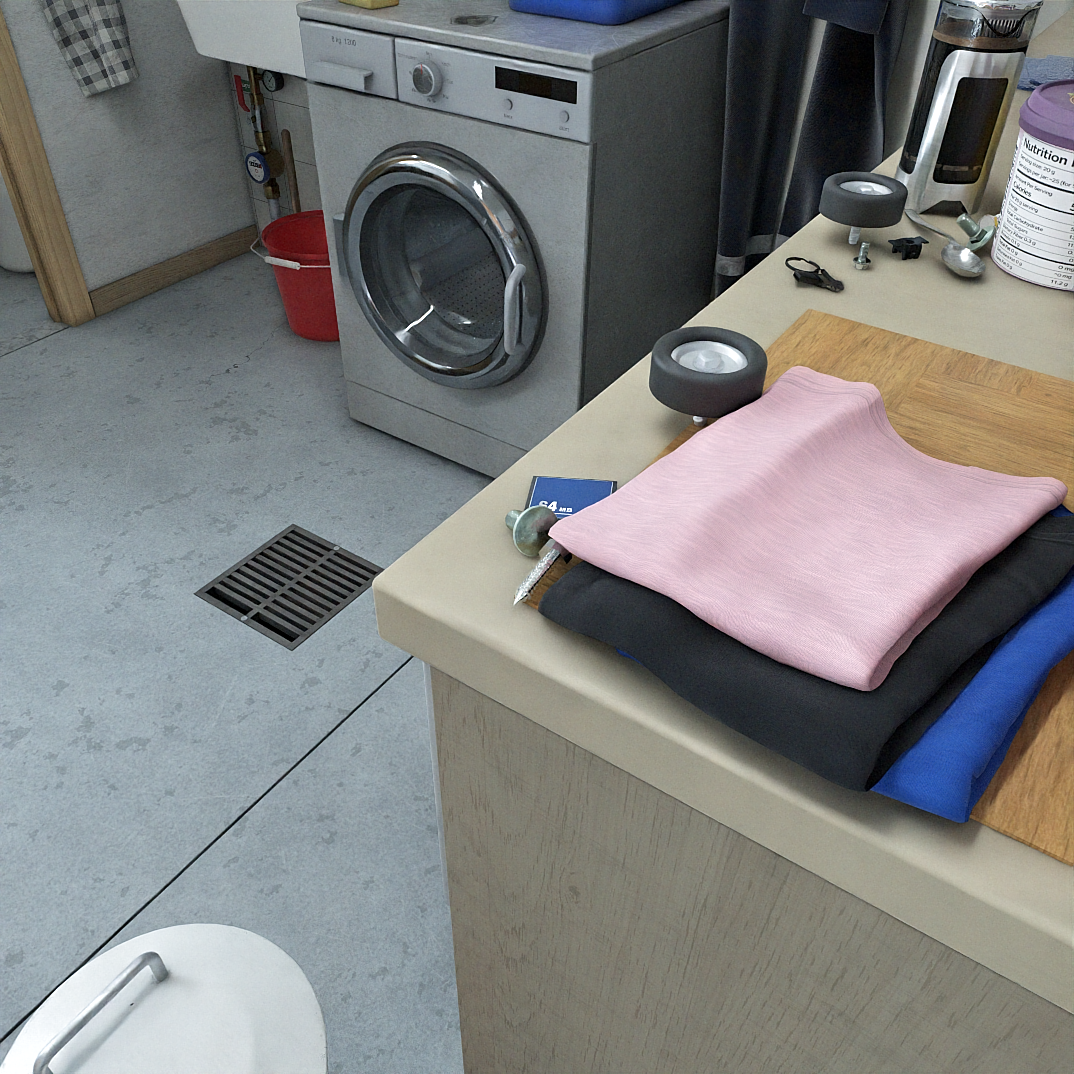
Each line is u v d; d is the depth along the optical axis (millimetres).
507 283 1575
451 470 2031
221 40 2026
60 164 2327
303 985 781
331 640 1638
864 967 370
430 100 1567
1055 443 513
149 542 1833
